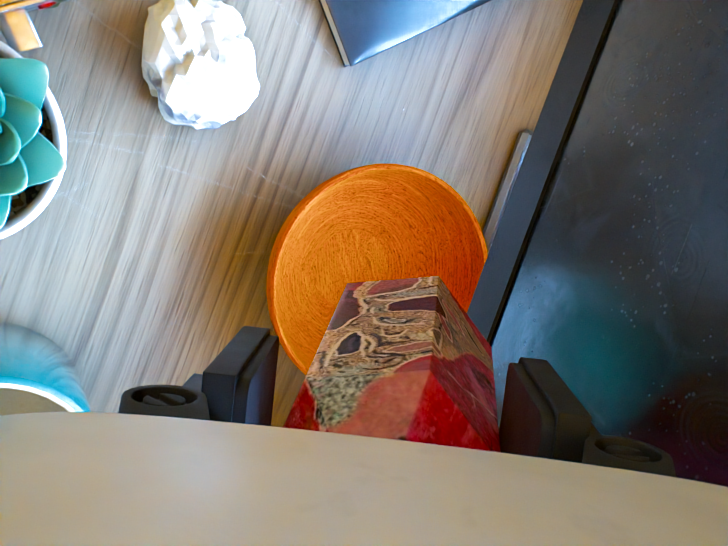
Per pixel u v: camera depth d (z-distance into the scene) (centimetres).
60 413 9.4
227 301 44.2
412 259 46.5
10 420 9.0
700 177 20.7
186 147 41.9
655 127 22.6
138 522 6.2
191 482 7.1
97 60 39.6
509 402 16.2
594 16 26.2
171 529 6.1
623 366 21.1
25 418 9.1
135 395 12.6
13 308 40.2
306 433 9.4
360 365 15.9
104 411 42.8
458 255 45.3
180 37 36.9
